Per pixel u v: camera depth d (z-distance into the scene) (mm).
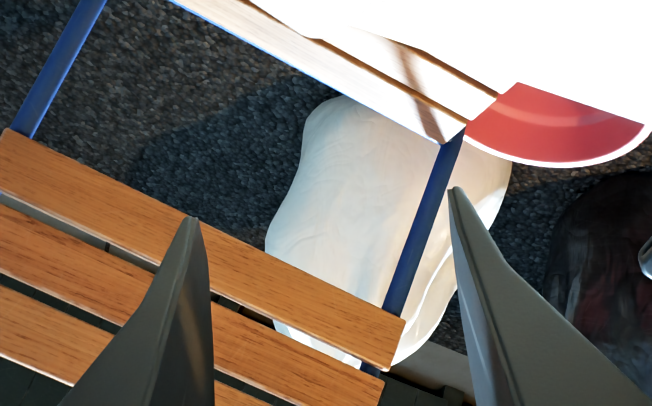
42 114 912
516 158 1348
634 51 445
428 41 479
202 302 194
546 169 1786
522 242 2015
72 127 2155
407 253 1009
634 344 1506
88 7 946
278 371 915
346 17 364
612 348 1537
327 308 947
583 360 150
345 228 1547
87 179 894
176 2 990
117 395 156
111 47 1861
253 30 967
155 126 2052
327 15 363
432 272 1529
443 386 2762
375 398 943
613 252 1605
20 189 871
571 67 465
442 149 1056
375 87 986
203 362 191
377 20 477
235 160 2073
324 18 365
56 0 1788
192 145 2073
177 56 1824
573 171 1768
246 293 922
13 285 2501
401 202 1514
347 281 1543
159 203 913
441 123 1004
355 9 361
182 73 1865
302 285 943
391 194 1522
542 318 159
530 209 1908
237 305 2673
